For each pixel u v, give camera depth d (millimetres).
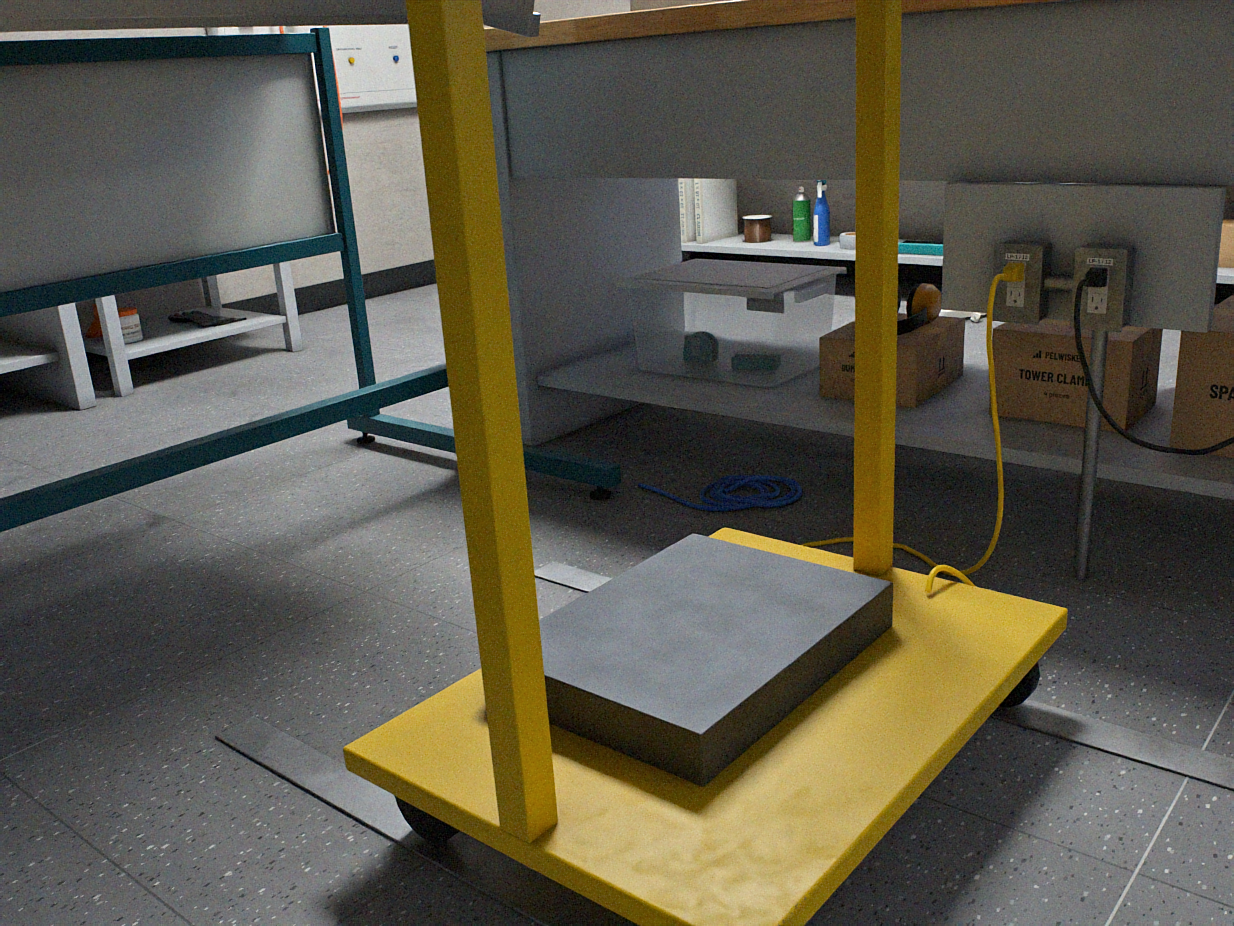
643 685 1159
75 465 2648
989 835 1187
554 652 1238
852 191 4238
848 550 1912
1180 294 1570
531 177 2332
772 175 1968
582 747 1165
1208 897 1076
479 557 943
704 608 1317
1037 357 1952
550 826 1039
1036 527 1954
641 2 2611
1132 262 1585
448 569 1940
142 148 2124
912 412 2081
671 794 1079
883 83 1303
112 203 2097
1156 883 1100
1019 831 1190
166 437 2825
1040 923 1060
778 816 1036
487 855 1203
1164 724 1360
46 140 1985
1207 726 1349
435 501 2264
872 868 1151
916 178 1801
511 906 1126
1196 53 1494
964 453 1912
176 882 1194
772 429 2578
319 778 1358
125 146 2098
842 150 1869
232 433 1958
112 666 1672
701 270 2466
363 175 4444
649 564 1446
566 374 2509
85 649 1731
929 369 2137
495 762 1016
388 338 3796
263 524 2200
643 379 2426
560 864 998
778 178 1962
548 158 2287
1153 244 1573
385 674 1602
